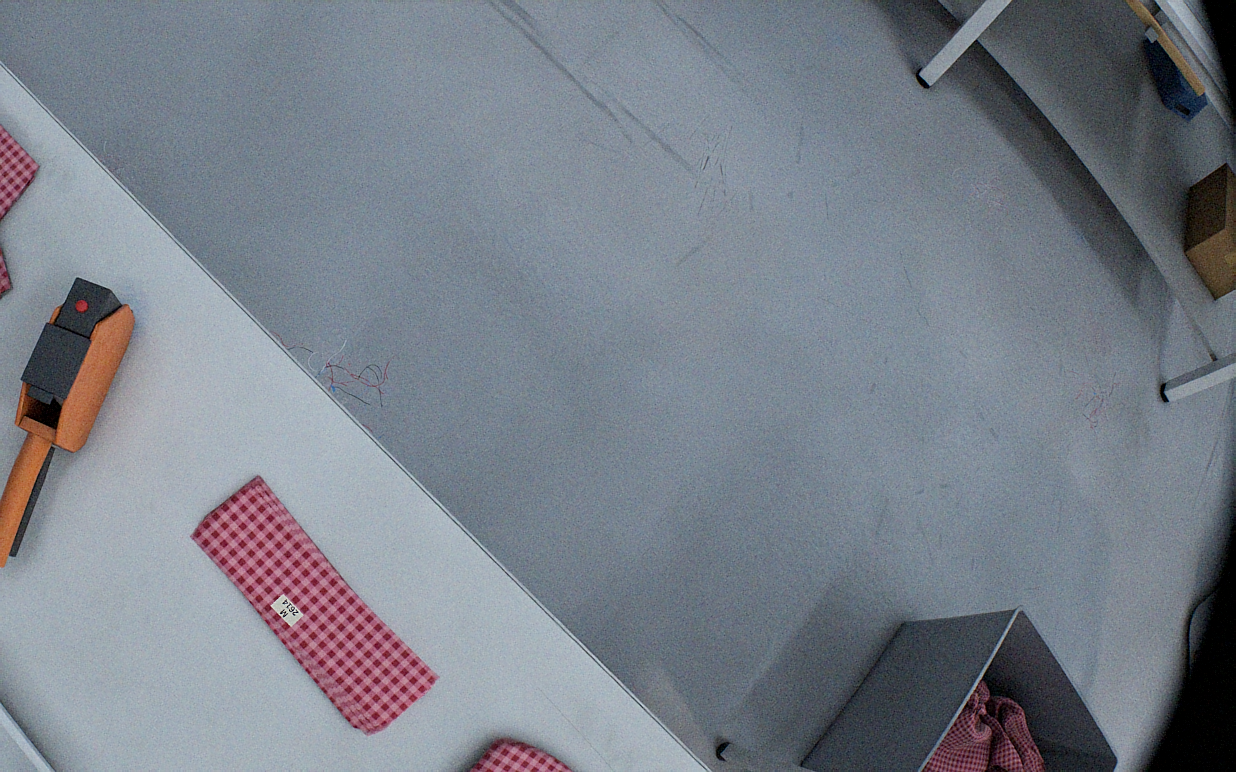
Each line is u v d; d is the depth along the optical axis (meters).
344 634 0.771
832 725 1.424
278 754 0.749
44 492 0.834
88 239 0.910
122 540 0.817
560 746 0.734
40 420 0.826
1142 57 1.607
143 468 0.836
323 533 0.810
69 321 0.781
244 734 0.756
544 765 0.719
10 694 0.775
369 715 0.745
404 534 0.805
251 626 0.787
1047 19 1.643
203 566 0.806
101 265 0.901
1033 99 1.581
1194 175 1.479
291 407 0.847
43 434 0.775
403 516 0.810
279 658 0.777
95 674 0.779
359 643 0.767
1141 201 1.465
